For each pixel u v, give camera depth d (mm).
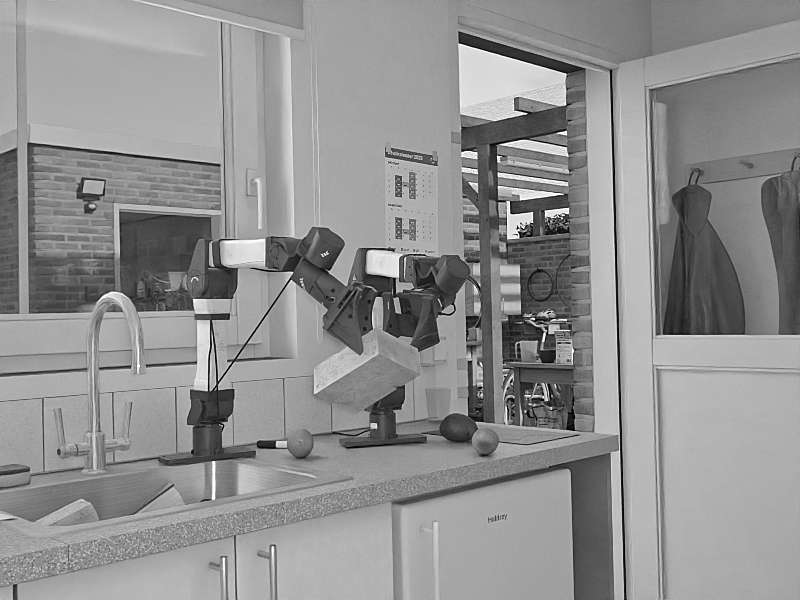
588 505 2211
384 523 1687
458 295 2692
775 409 2905
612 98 3386
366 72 2460
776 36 2876
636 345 3244
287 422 2238
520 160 7598
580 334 3563
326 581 1589
